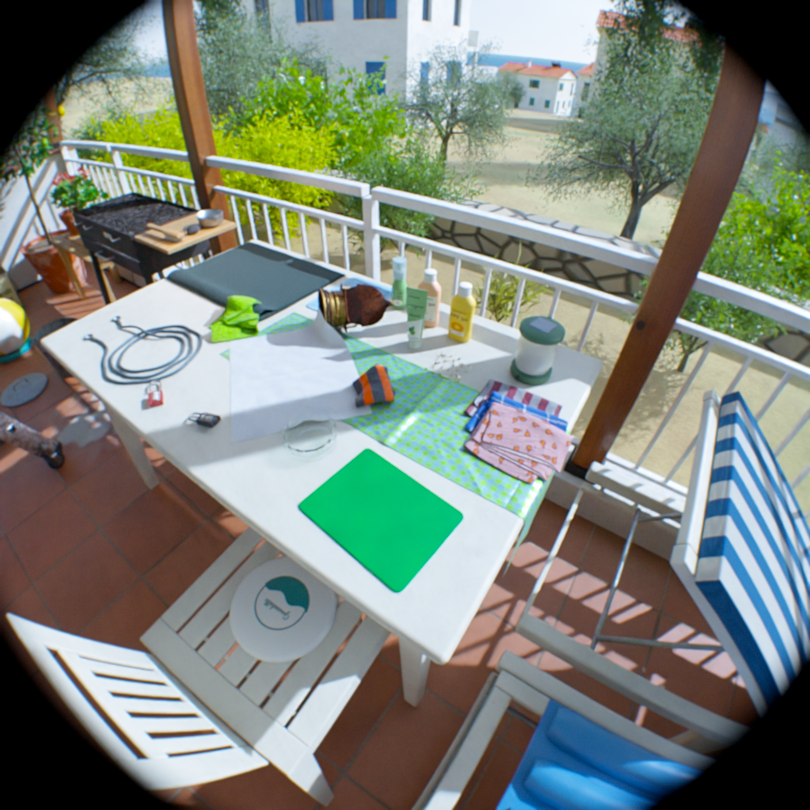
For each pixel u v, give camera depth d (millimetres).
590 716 803
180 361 1012
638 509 1257
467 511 729
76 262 2697
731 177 770
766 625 633
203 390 943
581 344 1248
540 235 1119
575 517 1535
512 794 661
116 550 1366
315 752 978
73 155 2693
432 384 979
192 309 1206
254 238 1876
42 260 2499
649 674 1125
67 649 525
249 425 866
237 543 961
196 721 624
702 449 797
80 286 2595
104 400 913
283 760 648
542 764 681
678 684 1097
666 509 1214
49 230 2637
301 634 793
